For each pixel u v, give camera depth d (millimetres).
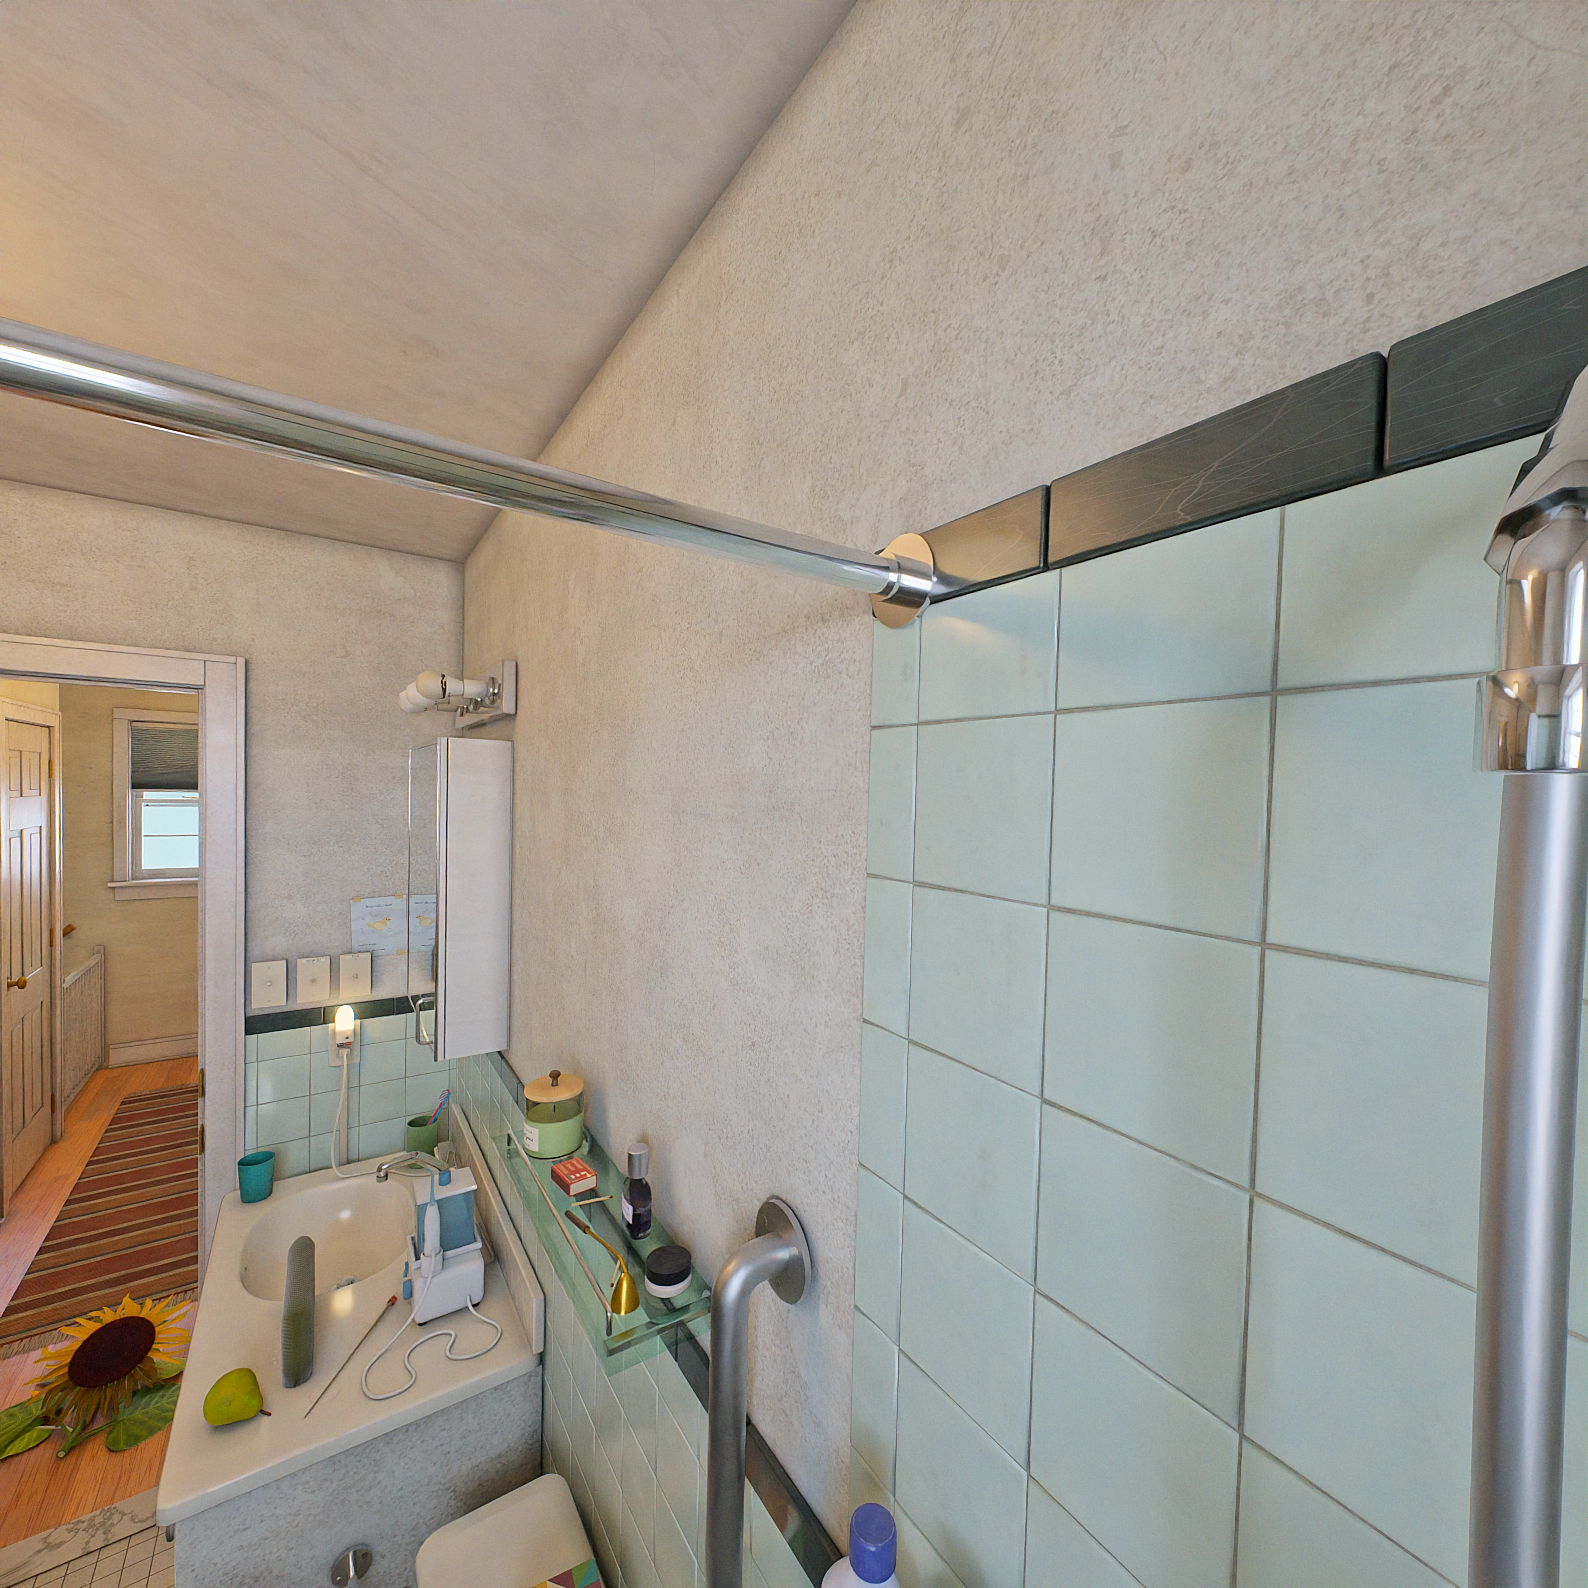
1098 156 382
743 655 697
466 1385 1180
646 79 619
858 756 549
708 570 759
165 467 1430
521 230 792
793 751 623
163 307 939
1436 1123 261
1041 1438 401
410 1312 1334
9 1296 2451
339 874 1877
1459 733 256
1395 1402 270
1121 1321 362
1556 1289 137
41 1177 3172
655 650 877
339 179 731
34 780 3235
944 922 465
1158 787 347
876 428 533
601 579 1044
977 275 452
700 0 556
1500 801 247
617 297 897
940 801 468
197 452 1359
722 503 734
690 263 799
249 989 1779
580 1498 1089
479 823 1469
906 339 506
